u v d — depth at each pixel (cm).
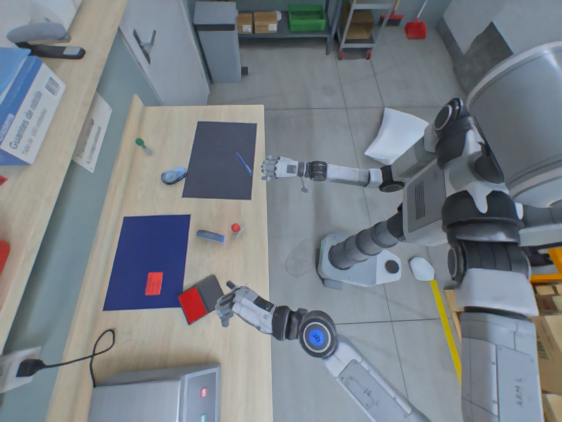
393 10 264.9
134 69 102.2
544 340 107.0
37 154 41.8
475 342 37.2
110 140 84.9
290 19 238.4
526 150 30.4
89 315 70.3
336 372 35.7
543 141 28.9
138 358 68.6
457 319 156.3
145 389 57.3
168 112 105.6
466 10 243.8
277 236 178.3
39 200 38.4
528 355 33.6
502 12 200.9
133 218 85.2
